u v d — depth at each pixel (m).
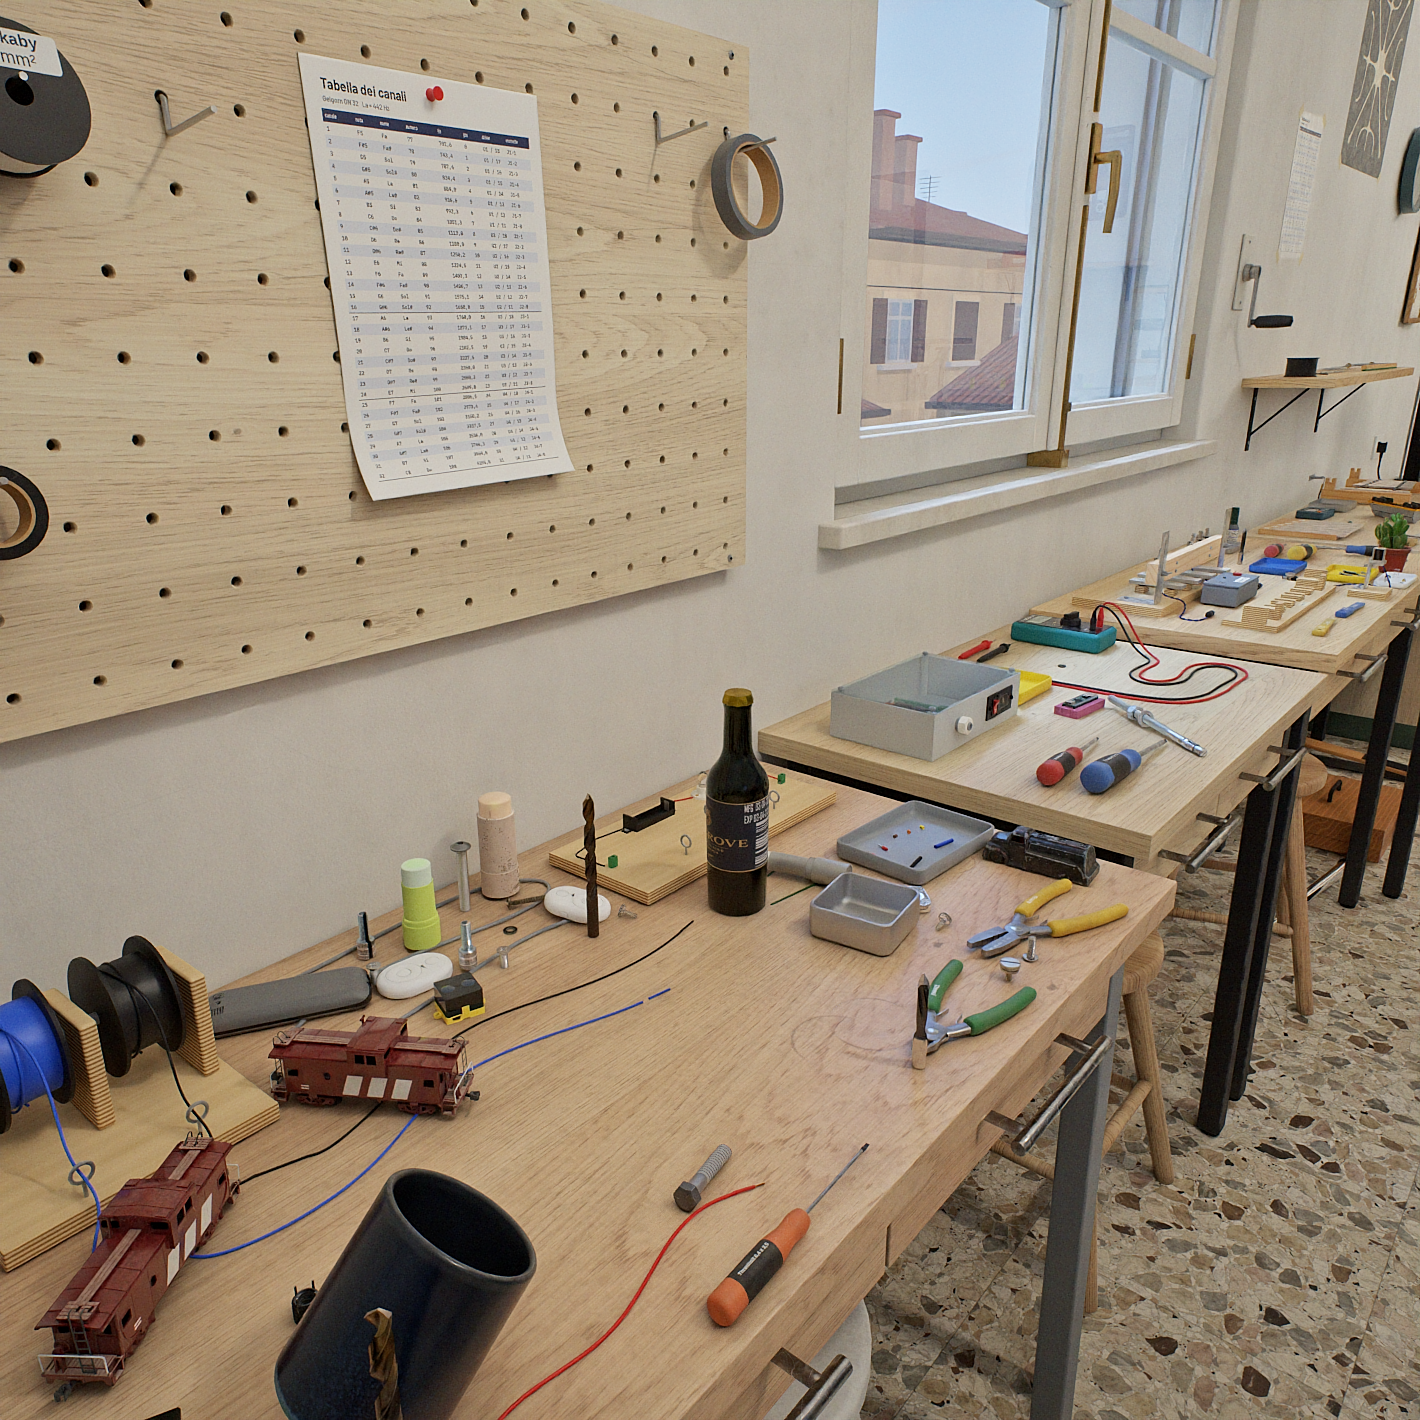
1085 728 1.368
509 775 1.061
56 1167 0.662
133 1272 0.554
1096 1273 1.491
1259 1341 1.457
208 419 0.750
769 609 1.333
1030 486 1.746
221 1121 0.698
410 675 0.949
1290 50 2.349
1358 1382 1.405
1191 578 1.940
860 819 1.159
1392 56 2.960
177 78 0.697
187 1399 0.534
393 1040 0.715
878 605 1.530
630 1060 0.774
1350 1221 1.652
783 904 0.985
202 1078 0.738
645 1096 0.737
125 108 0.678
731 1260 0.608
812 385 1.309
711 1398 0.541
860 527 1.388
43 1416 0.529
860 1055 0.778
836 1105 0.728
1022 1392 1.384
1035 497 1.769
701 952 0.909
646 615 1.165
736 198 1.105
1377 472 3.891
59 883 0.763
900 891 0.955
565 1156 0.684
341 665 0.895
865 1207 0.644
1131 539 2.244
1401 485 3.079
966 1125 0.735
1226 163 2.263
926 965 0.889
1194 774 1.223
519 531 0.976
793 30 1.159
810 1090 0.742
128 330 0.702
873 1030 0.806
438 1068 0.703
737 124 1.085
